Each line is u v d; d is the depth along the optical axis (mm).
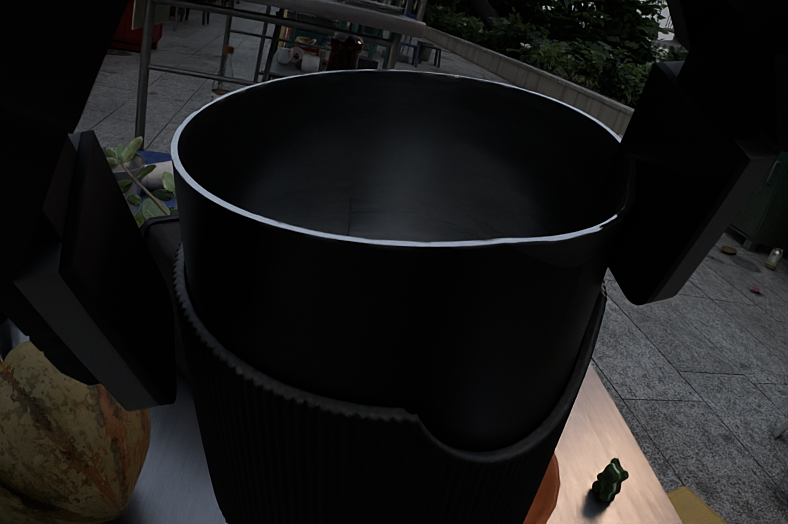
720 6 67
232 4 2001
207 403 94
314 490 88
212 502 285
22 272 51
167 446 312
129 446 234
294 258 66
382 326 69
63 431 209
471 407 80
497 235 140
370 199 146
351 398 77
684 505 668
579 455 388
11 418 201
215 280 77
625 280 97
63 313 56
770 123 61
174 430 324
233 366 81
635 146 87
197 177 101
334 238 63
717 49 67
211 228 72
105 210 64
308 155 131
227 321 80
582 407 443
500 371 78
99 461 218
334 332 71
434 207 146
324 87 123
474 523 100
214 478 116
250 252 69
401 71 125
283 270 68
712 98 70
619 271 98
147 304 76
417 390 76
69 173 58
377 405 77
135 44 4345
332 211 145
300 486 89
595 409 445
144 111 1135
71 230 54
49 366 218
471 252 63
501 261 65
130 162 494
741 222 3218
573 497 349
